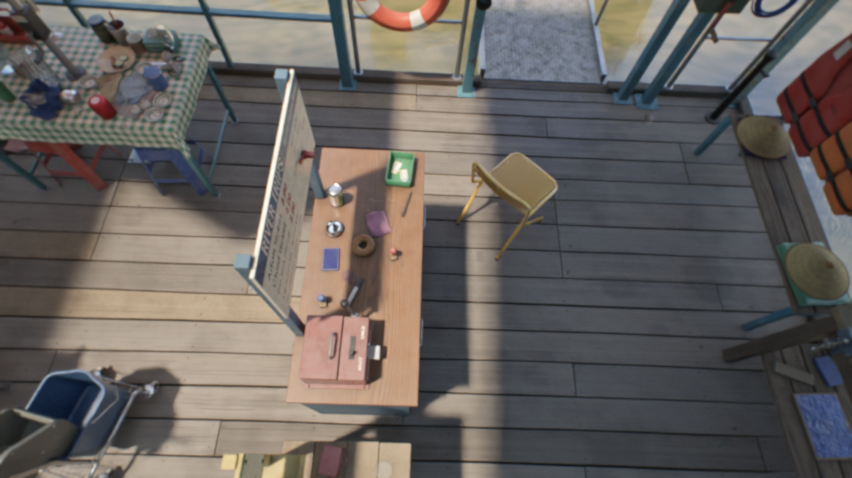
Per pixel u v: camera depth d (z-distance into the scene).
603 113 3.582
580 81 3.712
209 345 2.711
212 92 3.508
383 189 2.235
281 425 2.542
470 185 3.254
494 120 3.511
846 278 2.506
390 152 2.262
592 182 3.309
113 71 2.580
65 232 2.978
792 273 2.518
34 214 3.020
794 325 2.914
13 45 2.649
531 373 2.717
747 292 2.995
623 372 2.744
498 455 2.523
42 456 1.970
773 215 2.758
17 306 2.764
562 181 3.303
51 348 2.670
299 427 2.542
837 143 2.487
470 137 3.435
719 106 3.481
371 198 2.211
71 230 2.984
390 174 2.268
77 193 3.097
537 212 3.185
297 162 1.625
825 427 2.435
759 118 2.987
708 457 2.567
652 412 2.654
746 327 2.853
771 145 2.885
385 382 1.853
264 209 1.309
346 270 2.049
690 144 3.489
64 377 2.292
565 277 2.988
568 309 2.894
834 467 2.368
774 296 2.991
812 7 2.935
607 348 2.802
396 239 2.124
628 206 3.233
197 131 3.352
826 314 2.528
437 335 2.790
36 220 3.003
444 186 3.242
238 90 3.527
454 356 2.741
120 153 3.245
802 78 2.729
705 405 2.684
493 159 3.357
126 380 2.610
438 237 3.070
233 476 2.429
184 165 2.893
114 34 2.597
